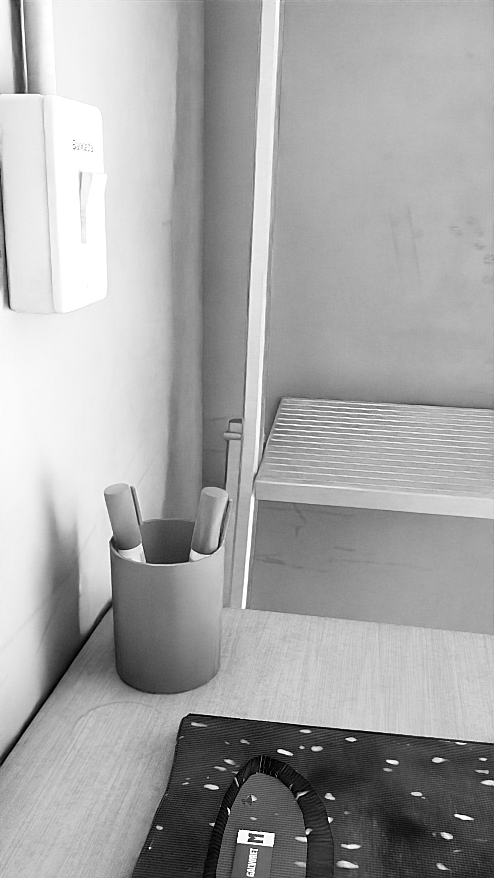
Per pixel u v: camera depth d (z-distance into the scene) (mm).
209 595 554
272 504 1023
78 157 468
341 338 949
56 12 510
